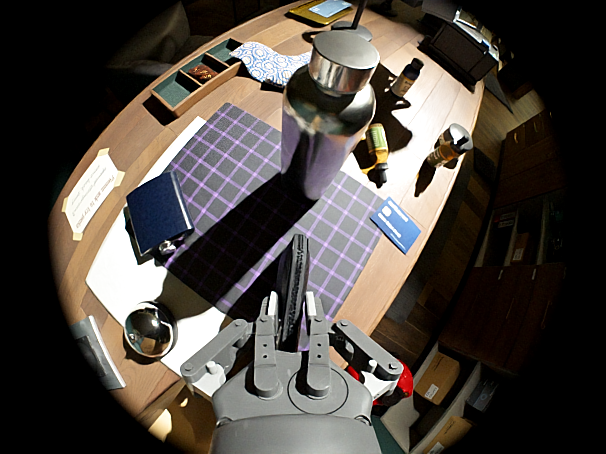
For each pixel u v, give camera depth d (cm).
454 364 92.9
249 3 165.6
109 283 23.3
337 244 29.7
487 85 200.5
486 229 141.8
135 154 27.5
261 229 28.5
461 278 137.4
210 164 29.0
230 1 163.7
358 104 12.3
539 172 102.2
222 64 31.1
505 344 68.3
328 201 30.7
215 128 30.2
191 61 30.1
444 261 137.3
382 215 31.4
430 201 33.9
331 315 27.7
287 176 23.4
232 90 32.2
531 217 113.0
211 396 8.0
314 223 29.7
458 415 68.9
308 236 29.3
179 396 15.5
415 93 38.9
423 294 130.2
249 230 28.2
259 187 29.5
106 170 26.0
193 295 25.6
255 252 27.8
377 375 10.1
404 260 31.1
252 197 29.1
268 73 33.2
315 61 9.8
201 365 9.3
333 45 9.4
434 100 39.6
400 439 76.7
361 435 5.1
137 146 27.8
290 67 32.3
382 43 41.4
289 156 18.7
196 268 26.1
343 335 13.1
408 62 41.2
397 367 9.7
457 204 147.9
